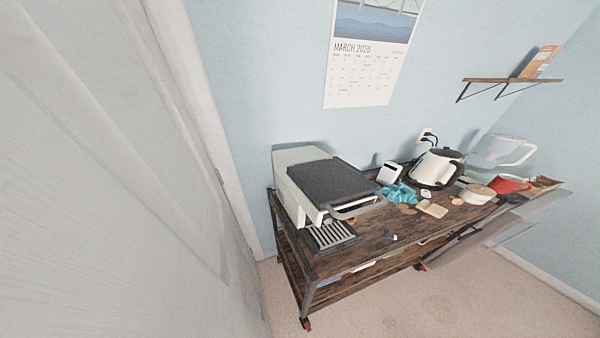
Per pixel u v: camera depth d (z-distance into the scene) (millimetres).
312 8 399
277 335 855
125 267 105
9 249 59
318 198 337
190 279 183
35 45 97
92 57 138
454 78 713
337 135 692
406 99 695
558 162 928
